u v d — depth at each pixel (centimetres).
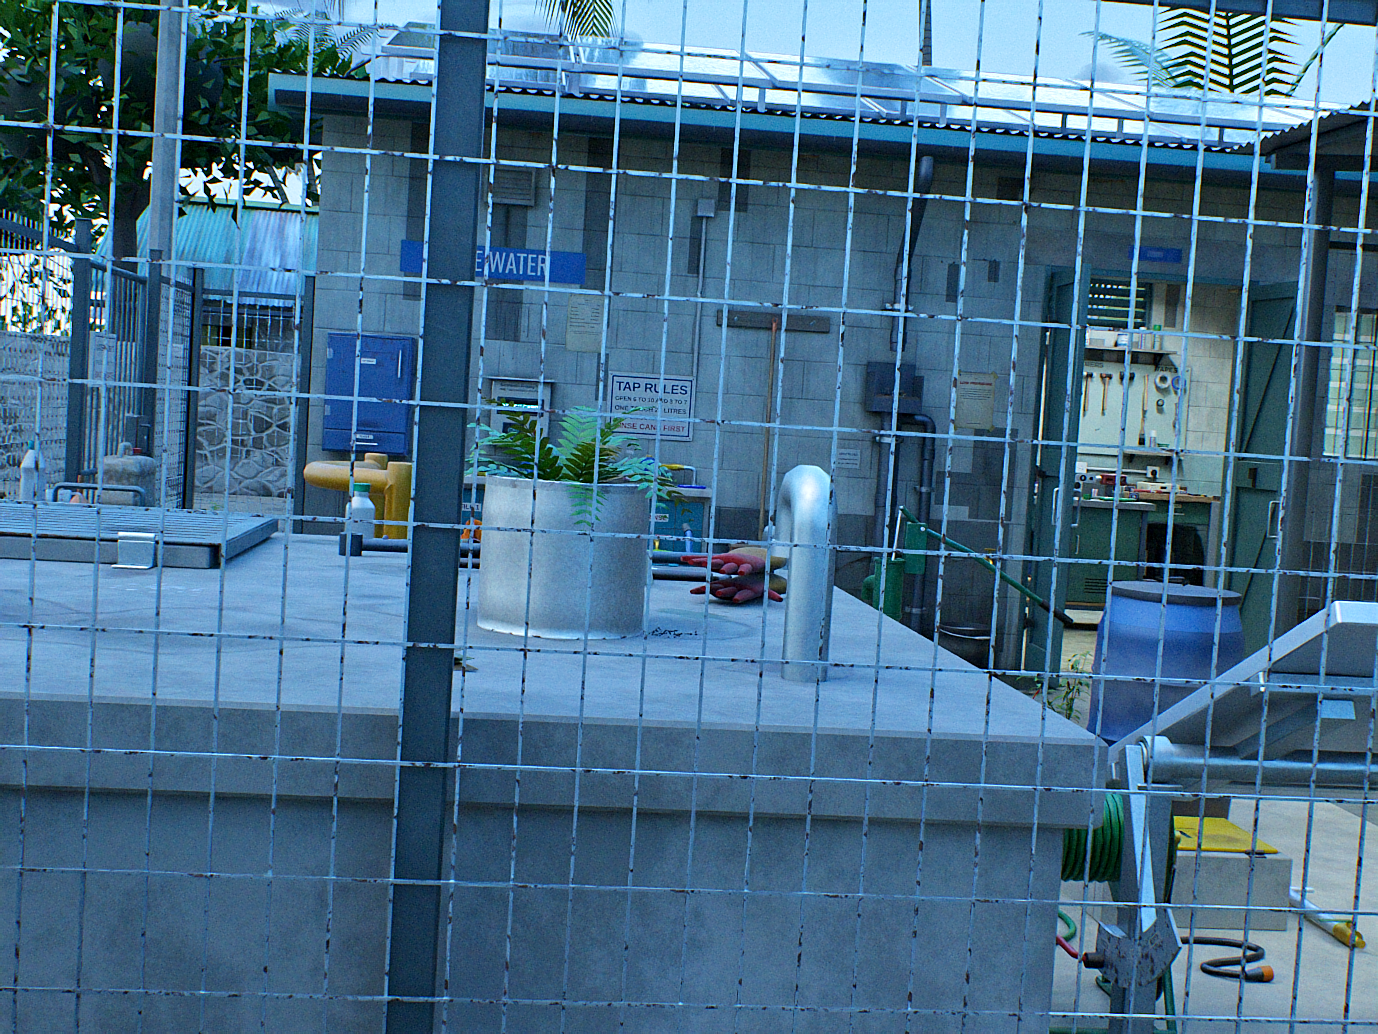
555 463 239.8
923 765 178.6
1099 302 1331.7
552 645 225.3
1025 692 829.6
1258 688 257.7
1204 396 1335.1
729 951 180.8
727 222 868.4
